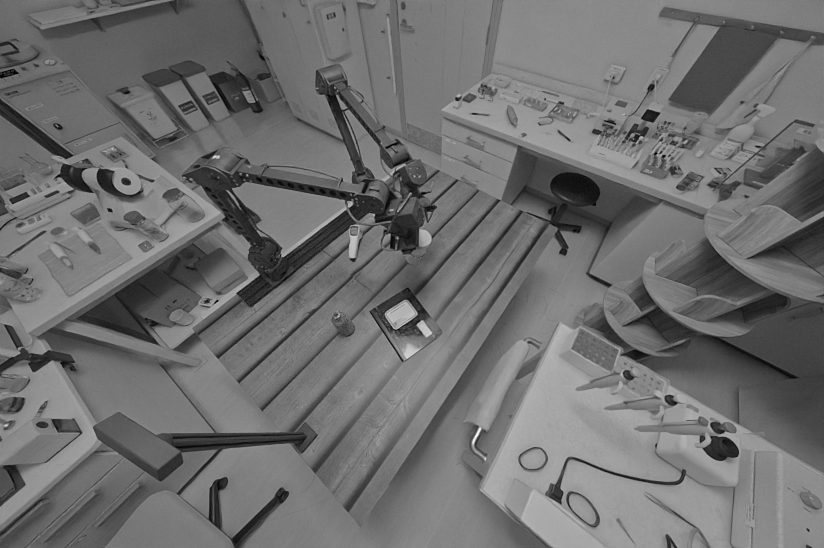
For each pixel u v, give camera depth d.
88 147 2.255
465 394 1.538
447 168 1.989
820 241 0.797
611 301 1.466
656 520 0.620
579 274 1.992
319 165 2.682
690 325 1.058
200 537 0.884
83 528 0.928
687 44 1.326
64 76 1.993
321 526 1.229
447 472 1.341
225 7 2.924
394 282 1.118
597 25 1.465
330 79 0.870
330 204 2.379
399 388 0.893
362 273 1.141
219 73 3.115
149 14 2.533
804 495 0.557
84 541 0.958
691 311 1.047
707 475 0.615
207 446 0.451
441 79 2.207
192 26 2.796
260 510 1.204
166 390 1.401
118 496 0.985
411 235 0.767
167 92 2.647
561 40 1.598
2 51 1.856
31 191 1.220
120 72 2.566
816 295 0.771
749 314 1.059
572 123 1.565
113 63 2.506
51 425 0.767
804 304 1.247
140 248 1.116
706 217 0.945
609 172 1.320
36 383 0.892
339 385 0.897
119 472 0.932
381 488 0.750
